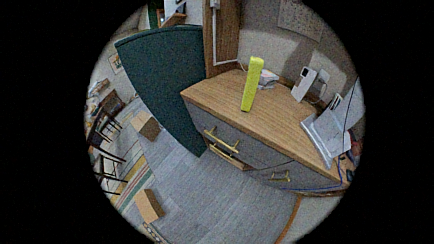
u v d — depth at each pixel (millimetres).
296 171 166
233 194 575
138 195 291
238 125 190
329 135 98
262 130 171
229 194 575
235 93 267
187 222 320
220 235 252
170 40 138
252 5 129
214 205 492
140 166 596
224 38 262
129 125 987
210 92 267
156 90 200
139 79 131
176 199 475
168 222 259
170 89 248
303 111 232
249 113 205
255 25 227
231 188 617
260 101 245
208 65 298
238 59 449
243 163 709
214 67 335
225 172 728
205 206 477
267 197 521
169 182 583
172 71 216
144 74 138
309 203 236
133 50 70
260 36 267
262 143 184
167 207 385
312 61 187
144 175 541
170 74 216
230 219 390
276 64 337
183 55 212
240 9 169
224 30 227
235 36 302
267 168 274
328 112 107
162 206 374
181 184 597
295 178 196
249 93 159
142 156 691
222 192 588
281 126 180
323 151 108
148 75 151
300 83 243
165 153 795
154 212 244
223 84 311
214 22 161
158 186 517
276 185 408
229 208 474
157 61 151
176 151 834
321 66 163
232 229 306
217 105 221
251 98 167
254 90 150
